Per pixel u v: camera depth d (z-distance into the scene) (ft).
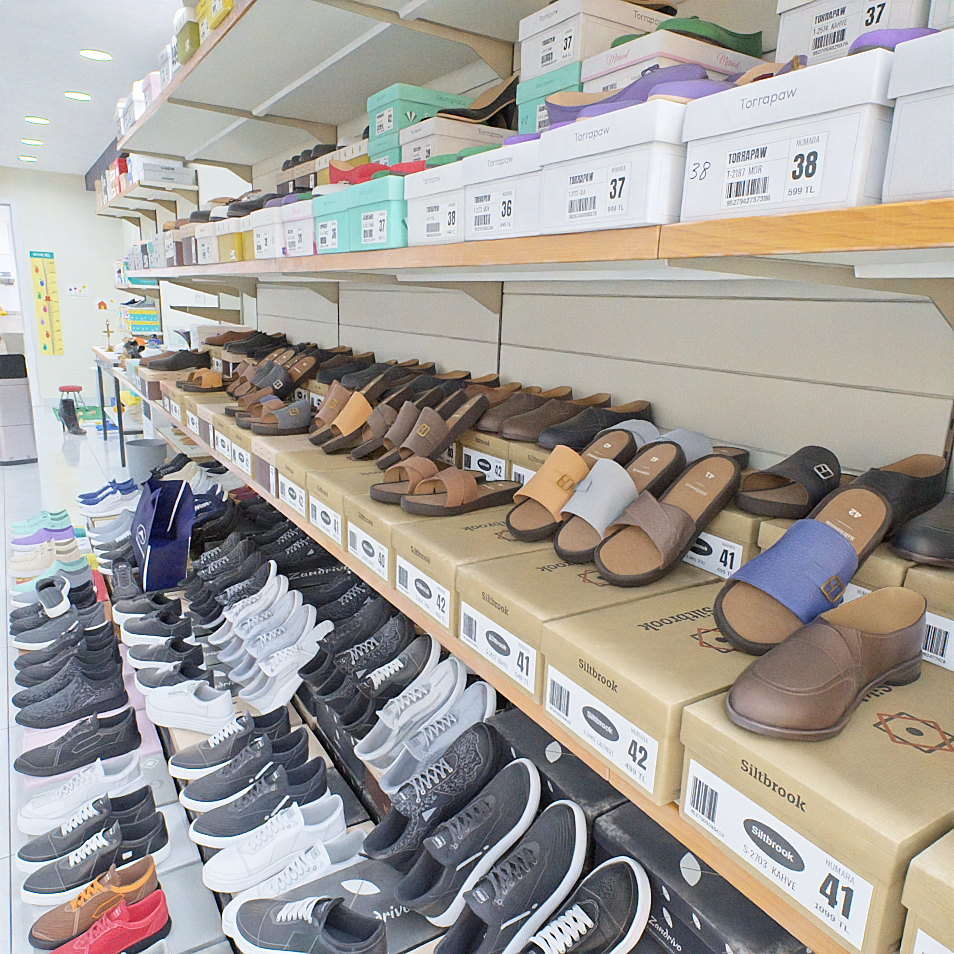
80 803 5.534
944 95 1.652
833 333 4.086
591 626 2.988
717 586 3.477
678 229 2.276
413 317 8.267
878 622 2.794
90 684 6.903
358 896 4.023
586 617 3.072
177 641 7.111
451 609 3.726
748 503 3.485
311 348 9.589
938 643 2.802
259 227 5.701
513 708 5.005
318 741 6.018
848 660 2.375
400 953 3.703
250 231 6.212
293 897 4.002
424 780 4.079
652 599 3.288
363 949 3.422
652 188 2.300
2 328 35.178
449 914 3.760
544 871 3.474
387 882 4.125
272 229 5.440
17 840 5.836
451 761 4.181
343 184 4.971
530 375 6.503
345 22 5.929
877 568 2.973
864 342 3.944
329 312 10.395
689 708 2.406
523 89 4.563
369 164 4.879
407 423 5.489
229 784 5.212
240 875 4.480
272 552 8.945
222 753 5.559
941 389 3.644
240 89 8.012
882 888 1.900
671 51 3.672
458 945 3.531
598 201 2.497
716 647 2.846
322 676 5.913
